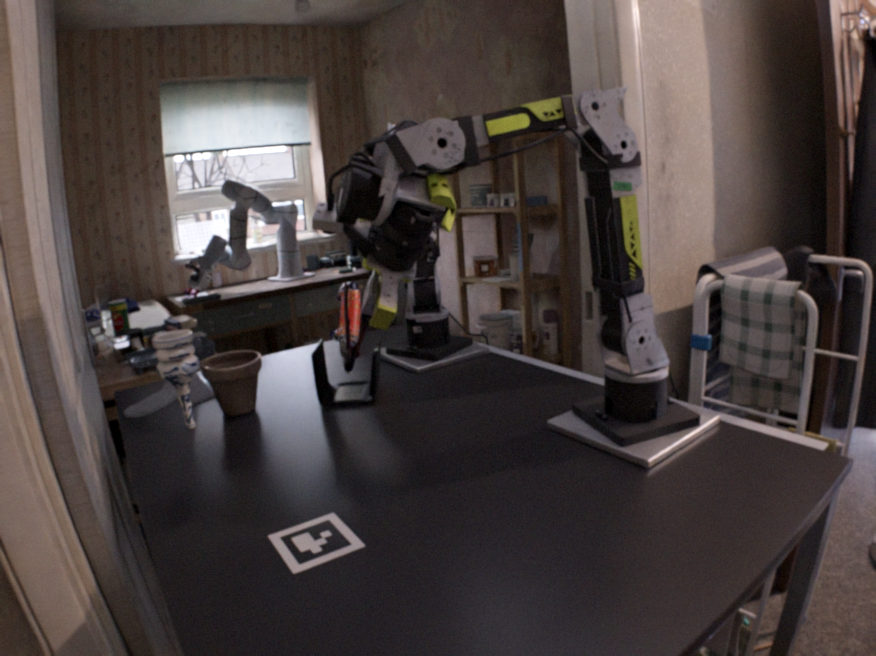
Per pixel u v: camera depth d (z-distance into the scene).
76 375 0.861
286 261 3.107
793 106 1.436
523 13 2.322
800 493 0.581
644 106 0.944
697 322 1.007
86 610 0.514
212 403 1.041
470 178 2.870
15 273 0.519
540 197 2.379
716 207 1.182
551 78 2.294
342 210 0.577
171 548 0.575
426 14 2.859
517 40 2.392
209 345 1.641
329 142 3.476
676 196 1.072
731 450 0.709
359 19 3.251
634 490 0.647
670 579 0.482
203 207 3.248
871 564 1.480
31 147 0.618
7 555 0.447
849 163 1.313
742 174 1.249
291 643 0.437
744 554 0.497
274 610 0.480
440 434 0.852
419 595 0.499
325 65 3.360
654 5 0.958
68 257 1.126
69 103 2.478
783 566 1.455
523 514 0.623
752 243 1.328
